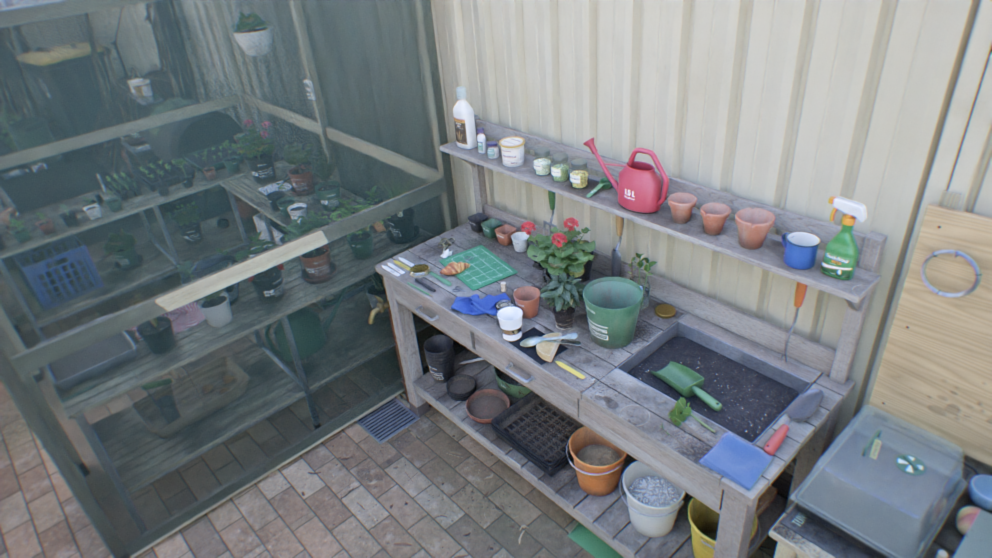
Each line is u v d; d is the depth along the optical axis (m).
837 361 2.022
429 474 2.989
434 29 3.001
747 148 2.076
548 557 2.589
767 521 2.381
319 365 2.998
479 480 2.939
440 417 3.294
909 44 1.629
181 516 2.779
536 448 2.708
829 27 1.751
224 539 2.773
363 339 3.397
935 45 1.579
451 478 2.960
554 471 2.608
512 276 2.726
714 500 1.865
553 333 2.331
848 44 1.724
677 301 2.439
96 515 2.518
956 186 1.652
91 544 2.799
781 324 2.253
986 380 1.742
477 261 2.842
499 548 2.640
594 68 2.407
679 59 2.106
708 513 2.306
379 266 2.876
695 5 2.011
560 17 2.425
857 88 1.744
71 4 1.911
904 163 1.739
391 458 3.087
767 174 2.042
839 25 1.729
